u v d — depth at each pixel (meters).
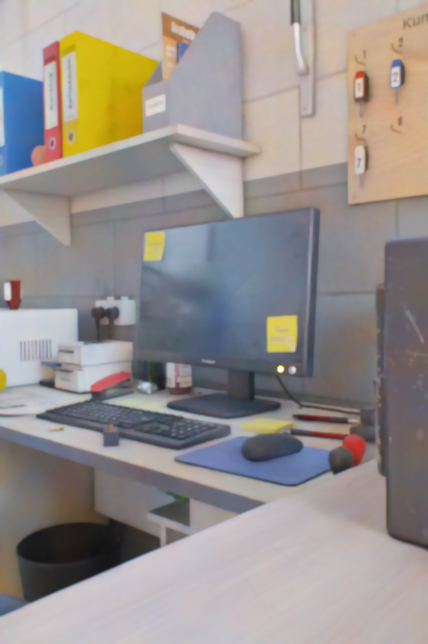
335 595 0.164
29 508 1.800
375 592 0.165
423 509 0.192
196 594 0.166
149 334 1.503
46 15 2.195
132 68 1.713
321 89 1.403
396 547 0.194
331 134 1.388
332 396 1.412
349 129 1.339
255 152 1.517
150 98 1.402
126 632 0.148
